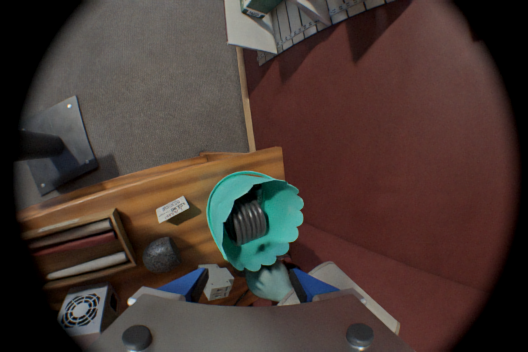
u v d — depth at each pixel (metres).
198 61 0.863
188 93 0.877
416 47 0.284
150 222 0.252
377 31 0.353
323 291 0.057
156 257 0.214
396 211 0.497
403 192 0.463
